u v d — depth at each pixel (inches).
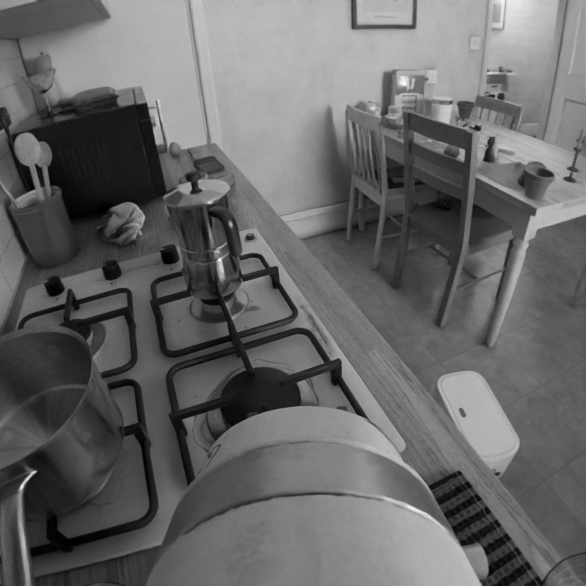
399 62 87.33
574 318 72.68
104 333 24.01
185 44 49.79
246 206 38.41
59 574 12.77
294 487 2.89
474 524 13.61
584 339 67.75
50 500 12.24
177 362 21.86
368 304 81.28
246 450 3.67
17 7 19.58
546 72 160.77
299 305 25.25
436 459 16.29
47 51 43.50
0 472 10.57
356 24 77.97
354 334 23.13
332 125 90.95
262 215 36.53
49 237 30.40
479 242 65.37
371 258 95.06
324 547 2.20
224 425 18.15
